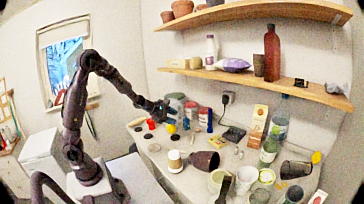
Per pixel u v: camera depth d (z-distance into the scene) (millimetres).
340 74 233
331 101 202
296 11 272
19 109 634
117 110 1576
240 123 775
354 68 140
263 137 639
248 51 614
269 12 380
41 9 569
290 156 463
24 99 695
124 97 1604
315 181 253
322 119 347
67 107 282
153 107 581
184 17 612
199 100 1032
